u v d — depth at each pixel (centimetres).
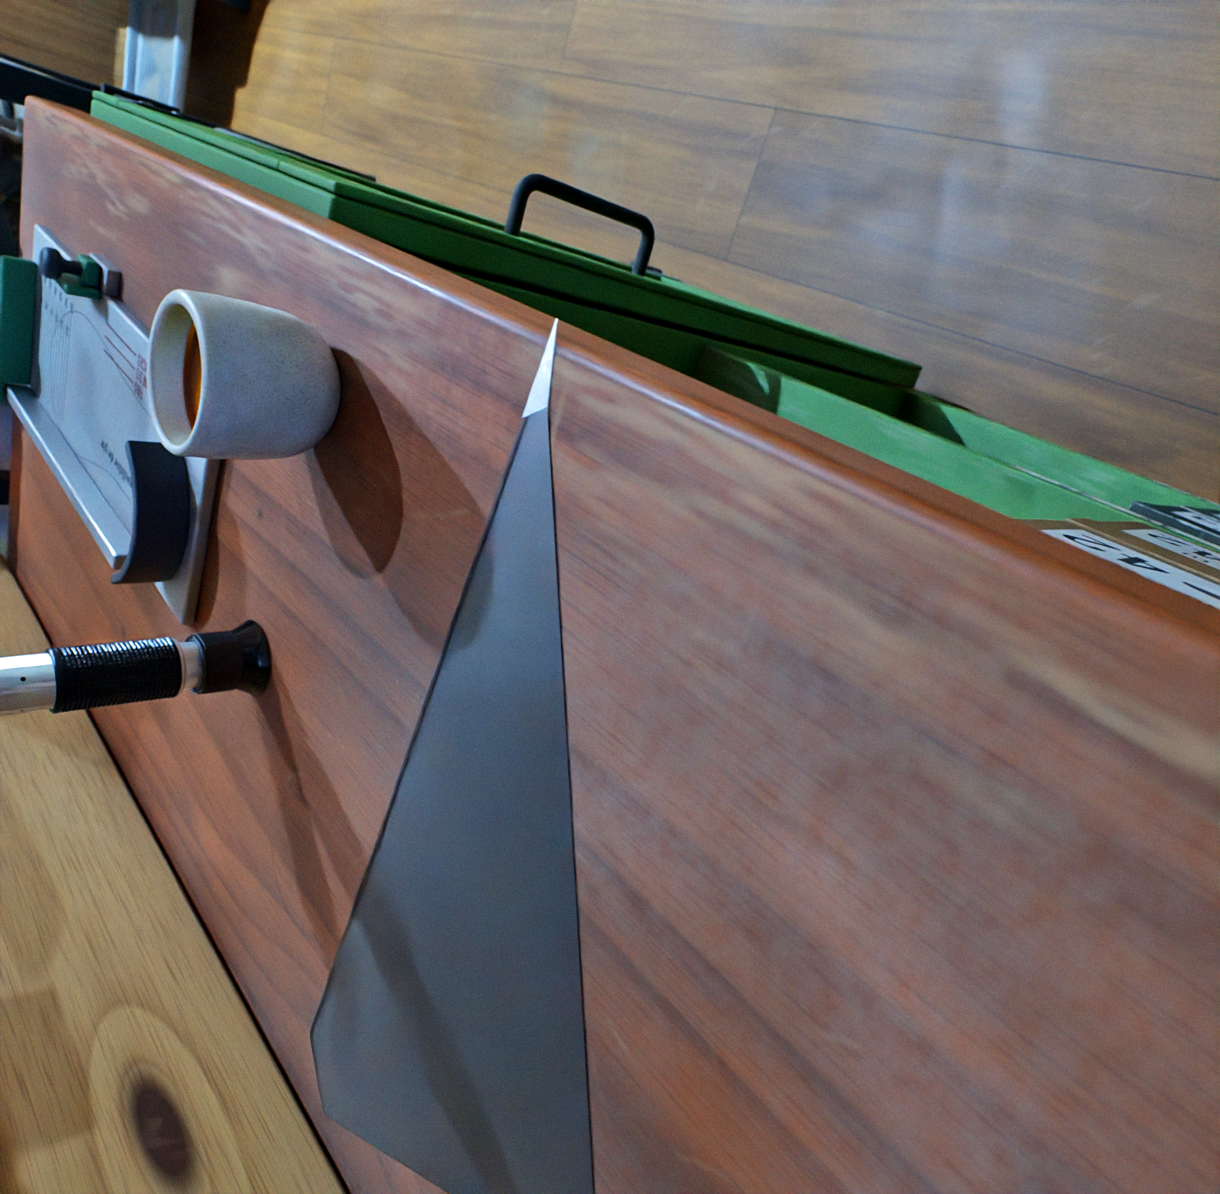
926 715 18.2
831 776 19.9
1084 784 16.1
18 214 83.7
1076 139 85.9
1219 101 77.7
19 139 83.1
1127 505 77.1
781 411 60.8
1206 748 14.8
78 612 62.1
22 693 33.7
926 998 18.6
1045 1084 17.0
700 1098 23.4
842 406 57.5
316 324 35.2
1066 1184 16.8
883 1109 19.5
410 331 30.6
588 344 25.9
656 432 22.9
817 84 105.1
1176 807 15.1
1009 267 91.1
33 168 62.7
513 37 142.7
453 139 155.7
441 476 29.8
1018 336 90.9
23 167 64.5
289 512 38.0
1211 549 43.8
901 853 18.8
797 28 106.5
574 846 26.3
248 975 44.6
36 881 47.2
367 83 174.0
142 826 53.1
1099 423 86.2
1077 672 16.1
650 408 23.0
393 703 33.0
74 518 61.2
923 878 18.5
